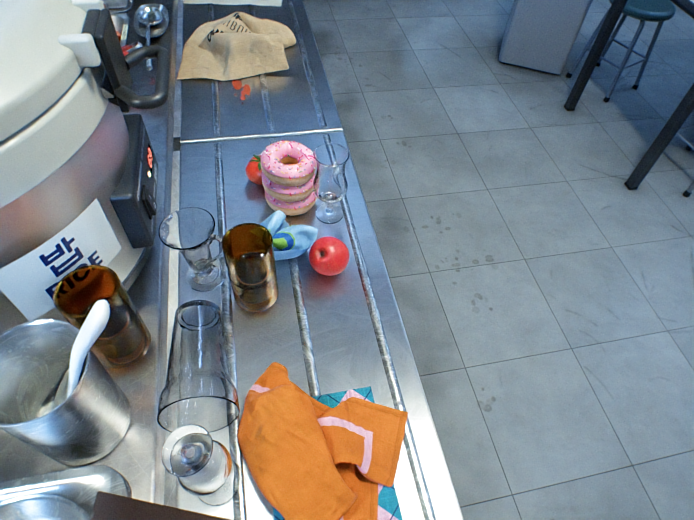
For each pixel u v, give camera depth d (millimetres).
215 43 1063
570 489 1371
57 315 525
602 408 1530
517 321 1712
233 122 956
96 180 498
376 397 626
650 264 1920
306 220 808
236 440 578
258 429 559
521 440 1450
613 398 1553
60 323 448
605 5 3411
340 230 799
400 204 2032
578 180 2206
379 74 2639
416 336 1647
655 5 2343
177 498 538
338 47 2788
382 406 614
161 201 741
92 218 506
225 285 714
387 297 723
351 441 566
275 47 1049
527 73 2754
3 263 441
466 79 2669
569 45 2606
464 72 2713
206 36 1092
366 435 584
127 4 1111
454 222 1989
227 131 938
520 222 2015
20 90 383
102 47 445
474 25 3073
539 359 1624
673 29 3255
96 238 522
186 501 536
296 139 936
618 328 1722
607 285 1839
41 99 400
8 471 493
